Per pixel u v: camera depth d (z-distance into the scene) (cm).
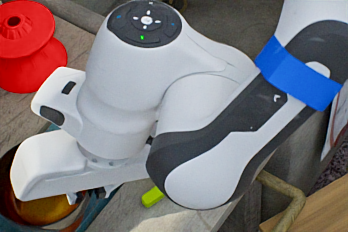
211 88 76.5
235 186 73.8
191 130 72.6
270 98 66.7
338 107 129.4
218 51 79.0
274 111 67.4
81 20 125.7
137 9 76.5
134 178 96.7
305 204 118.4
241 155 71.0
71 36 123.6
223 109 69.8
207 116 73.7
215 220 103.3
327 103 66.5
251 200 123.4
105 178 94.0
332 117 127.9
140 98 78.2
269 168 124.1
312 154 132.7
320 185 191.0
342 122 135.1
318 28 62.9
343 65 64.3
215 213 103.9
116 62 75.3
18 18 115.8
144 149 92.0
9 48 112.2
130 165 94.0
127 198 106.1
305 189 140.6
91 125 82.8
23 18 113.5
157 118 83.7
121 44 74.1
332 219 116.7
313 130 125.5
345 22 63.0
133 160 93.6
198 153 71.4
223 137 69.9
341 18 63.0
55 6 127.6
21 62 115.1
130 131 82.5
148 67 75.1
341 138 147.5
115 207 105.4
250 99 67.2
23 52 111.5
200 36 78.5
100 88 78.4
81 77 88.1
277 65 64.6
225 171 72.1
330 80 65.1
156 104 80.6
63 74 88.5
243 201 120.5
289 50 64.2
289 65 64.3
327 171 193.1
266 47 66.6
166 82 78.4
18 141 112.7
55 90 86.6
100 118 81.7
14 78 116.5
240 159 71.4
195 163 71.9
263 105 67.3
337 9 62.8
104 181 94.5
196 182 72.7
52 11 128.0
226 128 69.3
